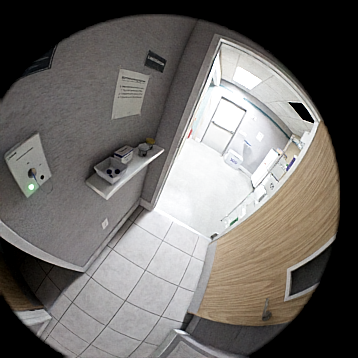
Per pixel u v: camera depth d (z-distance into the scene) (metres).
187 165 2.607
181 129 0.782
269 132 2.199
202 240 1.526
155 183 1.280
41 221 0.305
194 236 1.541
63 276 0.787
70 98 0.188
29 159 0.162
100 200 0.706
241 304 0.404
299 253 0.217
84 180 0.481
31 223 0.252
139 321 0.718
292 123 1.056
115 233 1.309
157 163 1.104
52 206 0.348
